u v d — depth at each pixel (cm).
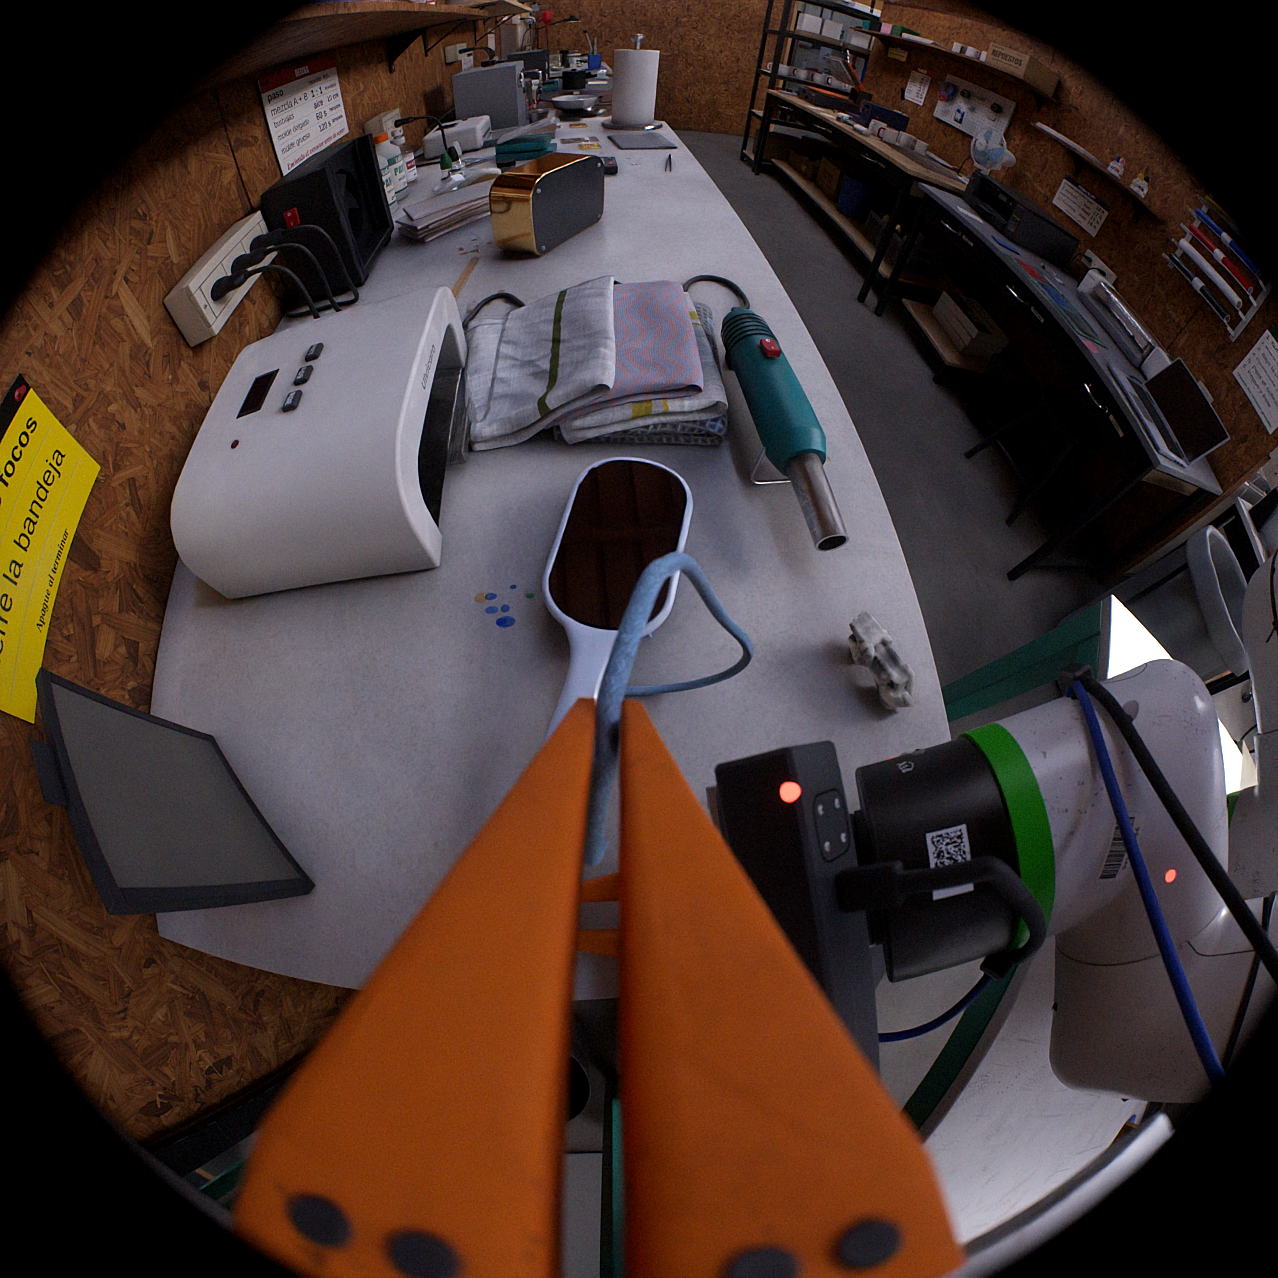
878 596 33.4
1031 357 153.6
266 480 23.2
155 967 19.1
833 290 190.4
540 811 6.2
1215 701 133.6
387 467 24.0
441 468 33.8
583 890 22.9
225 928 22.5
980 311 155.4
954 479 153.6
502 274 44.6
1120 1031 9.0
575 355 34.7
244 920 23.0
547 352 36.2
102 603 21.9
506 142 58.0
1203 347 61.6
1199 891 8.6
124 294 16.0
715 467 36.1
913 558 140.5
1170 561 83.1
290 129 26.0
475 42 75.9
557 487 34.7
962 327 155.9
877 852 15.5
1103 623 33.8
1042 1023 21.2
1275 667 13.7
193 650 29.0
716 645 31.5
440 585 31.8
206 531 23.3
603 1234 33.4
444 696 29.4
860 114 147.6
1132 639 32.3
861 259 208.4
